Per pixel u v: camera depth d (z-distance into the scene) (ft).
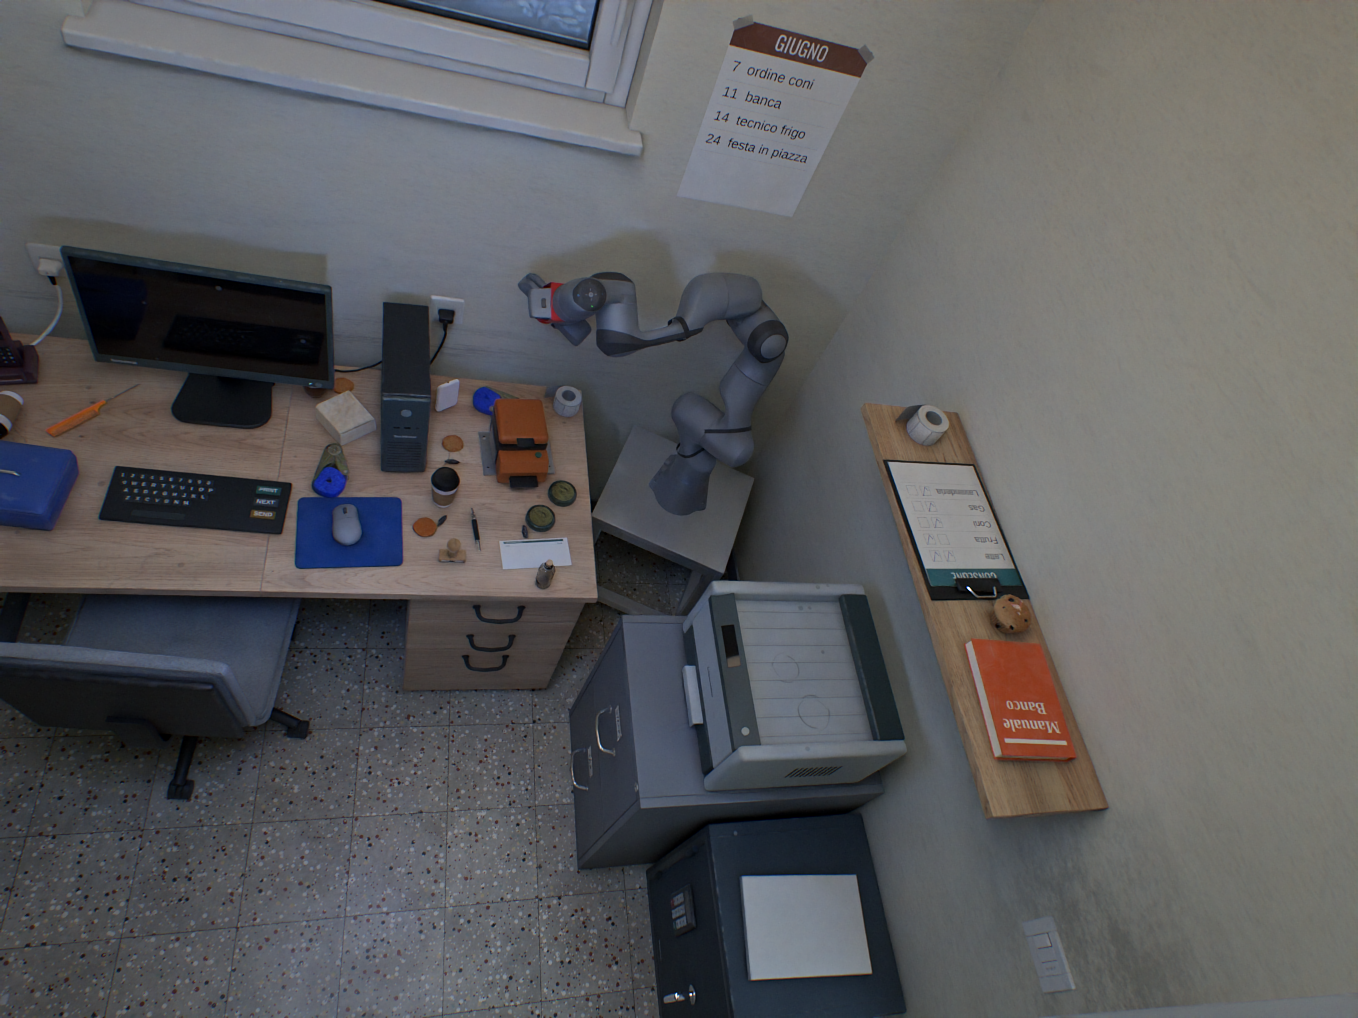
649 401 8.501
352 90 5.262
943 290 6.381
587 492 7.265
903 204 6.783
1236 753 3.958
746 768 5.751
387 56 5.513
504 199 6.266
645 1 5.425
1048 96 5.414
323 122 5.584
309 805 7.474
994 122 5.917
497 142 5.866
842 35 5.530
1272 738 3.800
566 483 7.185
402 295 6.922
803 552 8.366
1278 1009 3.664
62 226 5.990
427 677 7.922
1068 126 5.230
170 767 7.312
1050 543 5.176
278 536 6.211
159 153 5.622
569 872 7.815
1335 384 3.627
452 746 8.121
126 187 5.799
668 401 8.540
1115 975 4.537
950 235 6.336
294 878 7.137
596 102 5.972
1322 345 3.689
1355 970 3.422
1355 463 3.532
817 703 6.126
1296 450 3.771
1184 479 4.307
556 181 6.192
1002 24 5.606
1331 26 3.729
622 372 8.075
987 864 5.552
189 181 5.821
